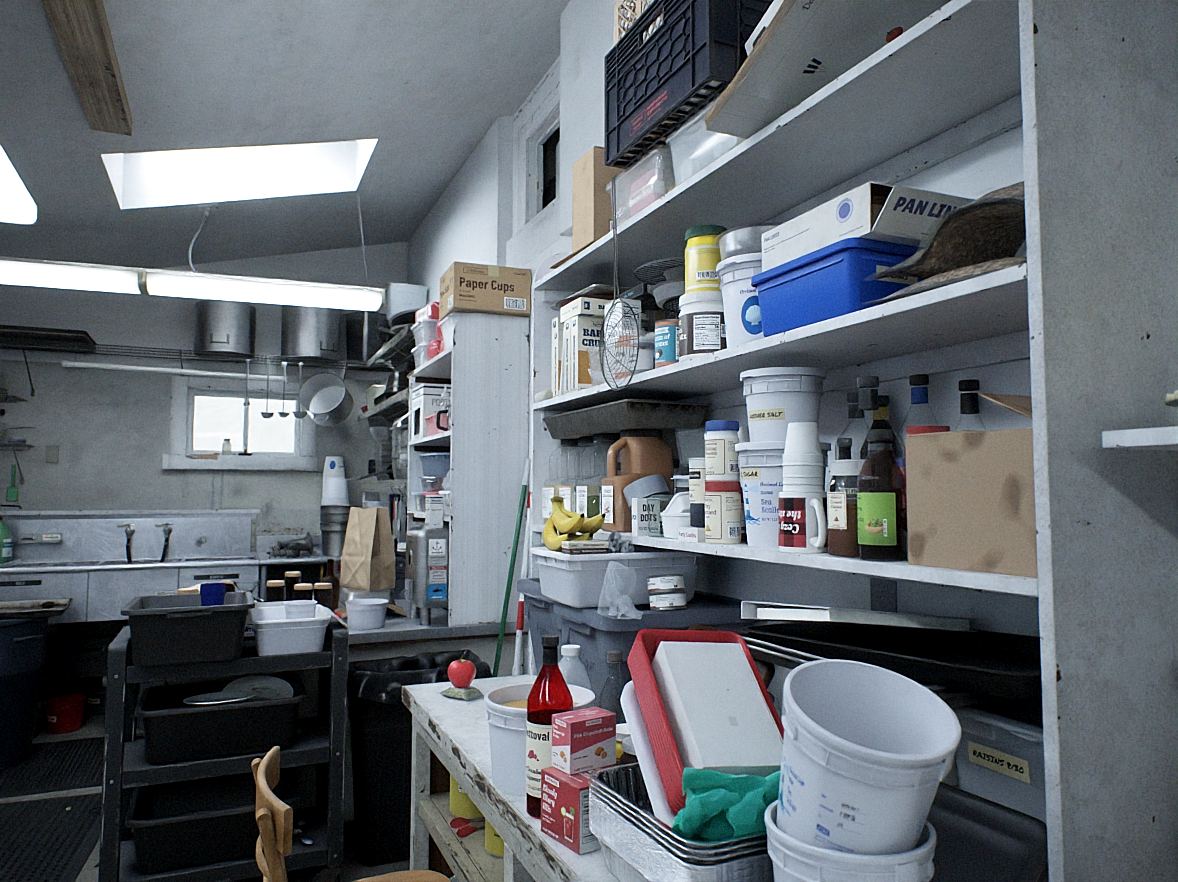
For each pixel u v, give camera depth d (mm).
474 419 3516
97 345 5387
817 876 917
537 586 2371
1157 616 1054
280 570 5755
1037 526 1000
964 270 1147
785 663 1399
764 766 1128
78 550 5249
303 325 5514
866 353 1578
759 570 2032
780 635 1397
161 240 4988
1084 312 1033
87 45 2675
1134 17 1110
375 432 5333
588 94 2985
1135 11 1112
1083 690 990
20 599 4542
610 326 2268
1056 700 972
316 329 5535
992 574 1072
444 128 4183
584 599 1913
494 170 4217
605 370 2286
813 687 1036
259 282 4396
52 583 4606
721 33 1613
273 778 1798
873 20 1375
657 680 1273
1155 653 1048
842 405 1774
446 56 3411
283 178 4677
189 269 5637
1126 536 1040
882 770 865
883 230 1284
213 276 4318
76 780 3863
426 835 2414
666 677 1242
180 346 5585
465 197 4733
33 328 4862
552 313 2721
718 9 1614
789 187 1794
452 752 1918
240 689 2936
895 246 1336
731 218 1997
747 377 1611
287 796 2917
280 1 2765
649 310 2607
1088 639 999
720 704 1198
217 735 2680
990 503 1089
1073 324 1023
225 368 5691
